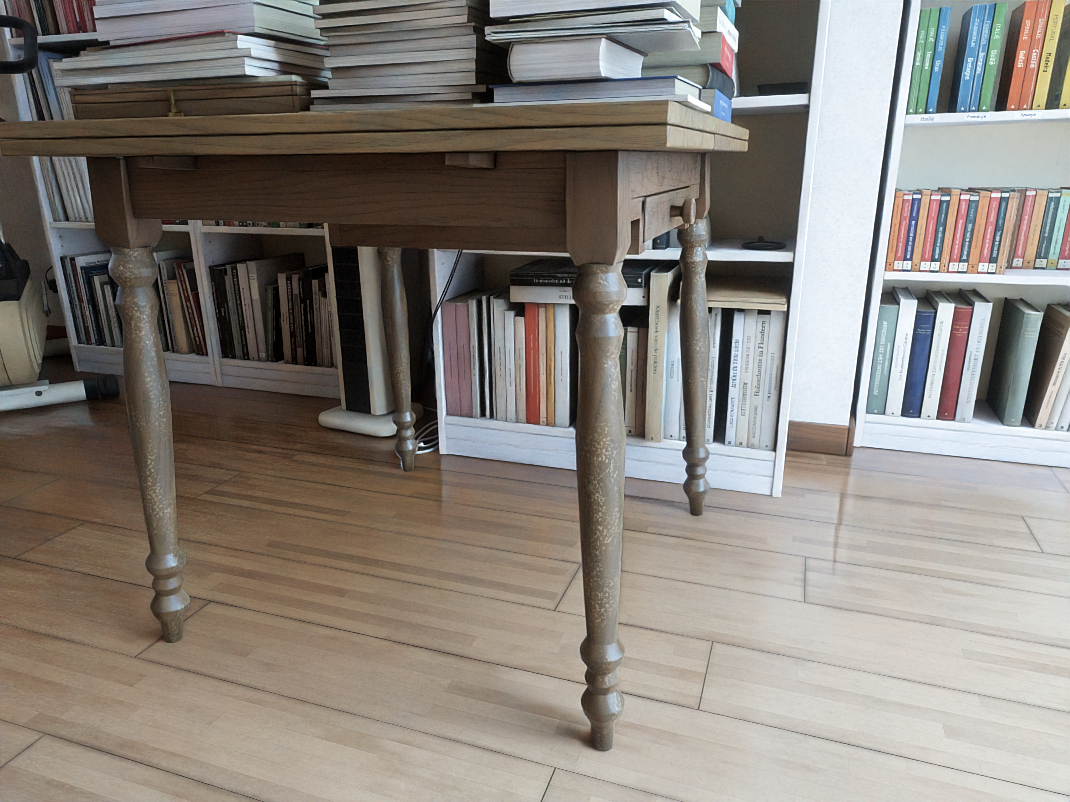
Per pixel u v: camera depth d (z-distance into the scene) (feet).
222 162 2.846
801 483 5.432
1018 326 5.585
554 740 3.061
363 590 4.142
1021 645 3.626
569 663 3.522
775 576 4.233
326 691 3.361
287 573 4.325
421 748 3.028
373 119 2.341
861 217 5.424
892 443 6.010
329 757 2.990
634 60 2.554
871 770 2.901
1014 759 2.950
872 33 5.079
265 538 4.731
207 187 2.903
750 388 5.086
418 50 2.505
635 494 5.283
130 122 2.655
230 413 7.104
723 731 3.100
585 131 2.134
